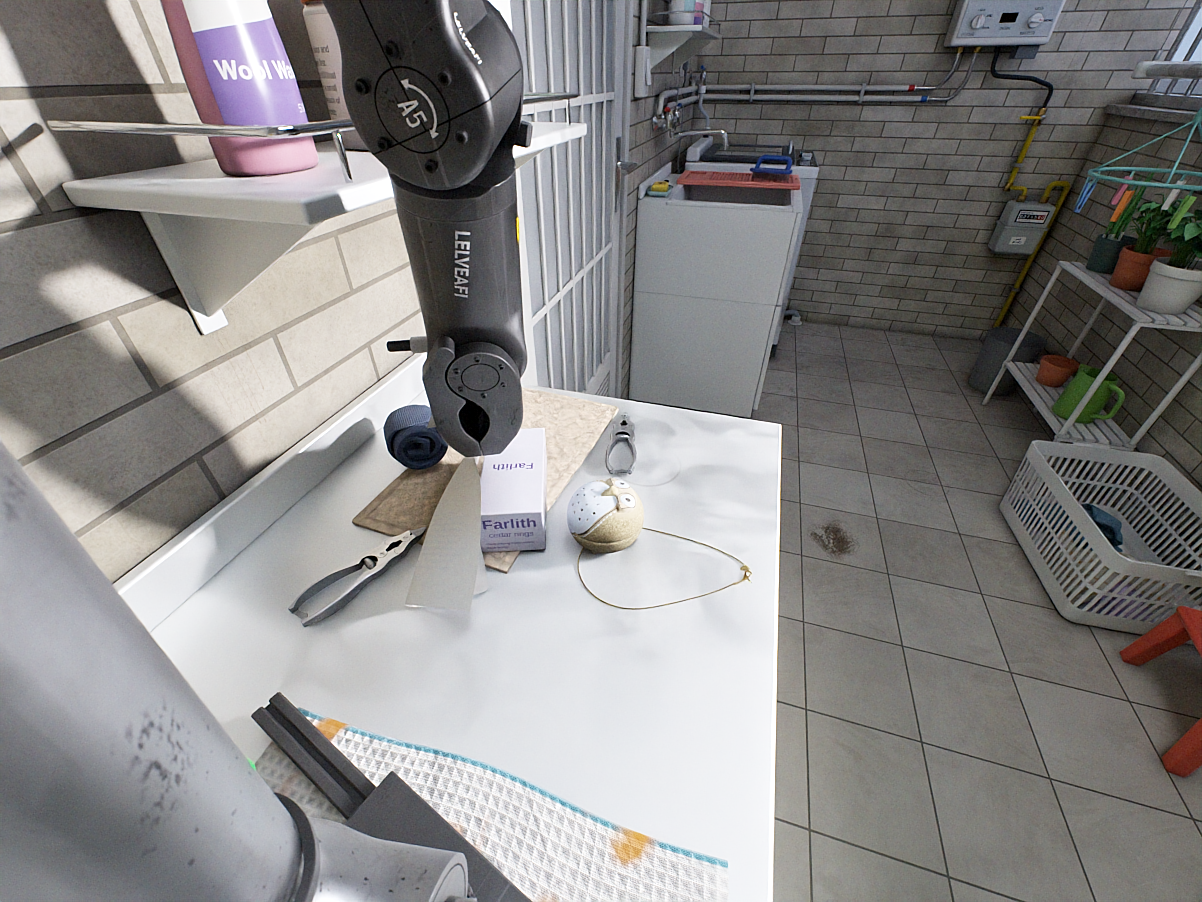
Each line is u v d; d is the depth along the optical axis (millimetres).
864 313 2913
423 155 221
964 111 2289
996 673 1267
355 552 473
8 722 70
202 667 382
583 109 1191
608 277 1664
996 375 2286
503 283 291
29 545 72
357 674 377
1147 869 956
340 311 558
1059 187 2344
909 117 2357
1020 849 981
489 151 221
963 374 2504
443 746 337
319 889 142
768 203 2127
